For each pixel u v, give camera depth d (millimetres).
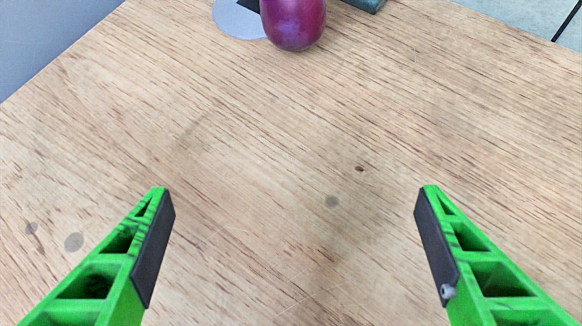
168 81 289
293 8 246
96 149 267
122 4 335
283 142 255
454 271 90
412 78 269
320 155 248
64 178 259
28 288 227
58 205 250
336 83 273
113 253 100
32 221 247
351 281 211
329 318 203
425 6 299
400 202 229
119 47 311
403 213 226
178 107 277
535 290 84
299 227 228
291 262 219
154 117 275
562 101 249
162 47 306
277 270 218
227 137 261
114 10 333
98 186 254
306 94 271
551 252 208
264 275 217
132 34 316
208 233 232
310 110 265
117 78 296
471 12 292
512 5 279
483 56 272
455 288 92
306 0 246
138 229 101
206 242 229
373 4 290
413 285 207
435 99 259
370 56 281
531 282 86
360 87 270
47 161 267
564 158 231
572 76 257
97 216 244
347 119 259
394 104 261
